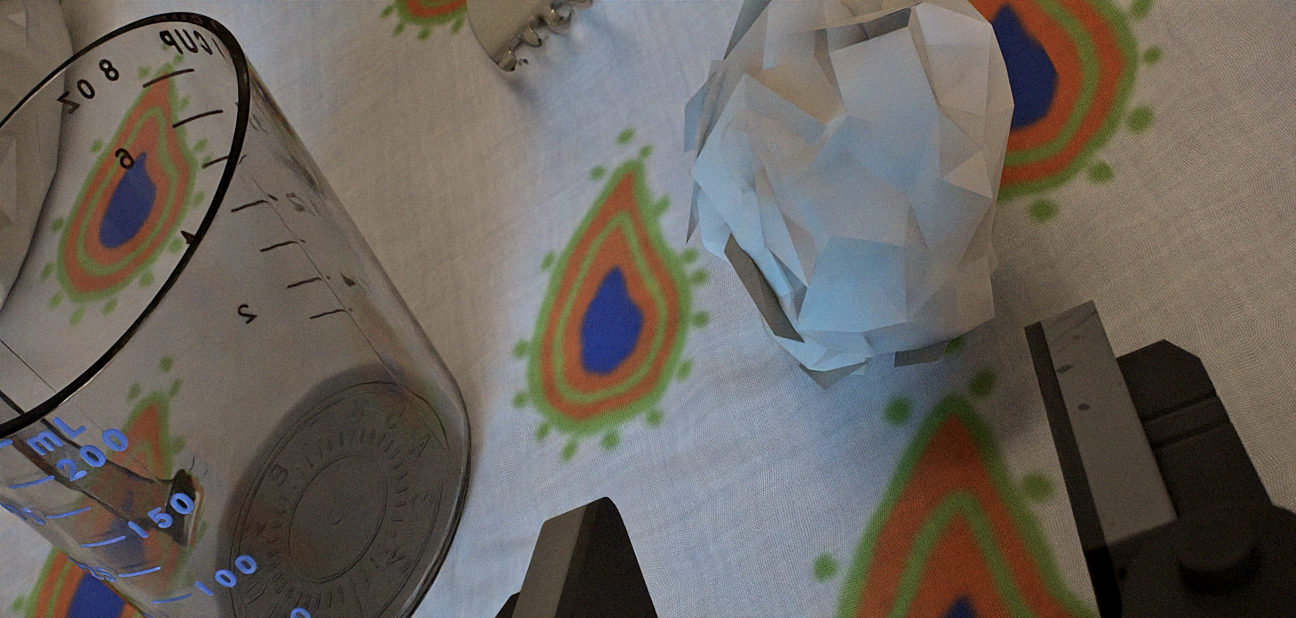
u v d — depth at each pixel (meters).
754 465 0.238
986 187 0.202
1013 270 0.235
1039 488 0.214
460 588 0.252
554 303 0.277
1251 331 0.212
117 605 0.287
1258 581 0.084
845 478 0.229
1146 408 0.115
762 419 0.242
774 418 0.241
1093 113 0.245
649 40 0.305
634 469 0.248
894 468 0.226
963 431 0.224
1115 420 0.107
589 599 0.127
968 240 0.203
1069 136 0.244
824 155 0.206
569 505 0.250
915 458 0.225
